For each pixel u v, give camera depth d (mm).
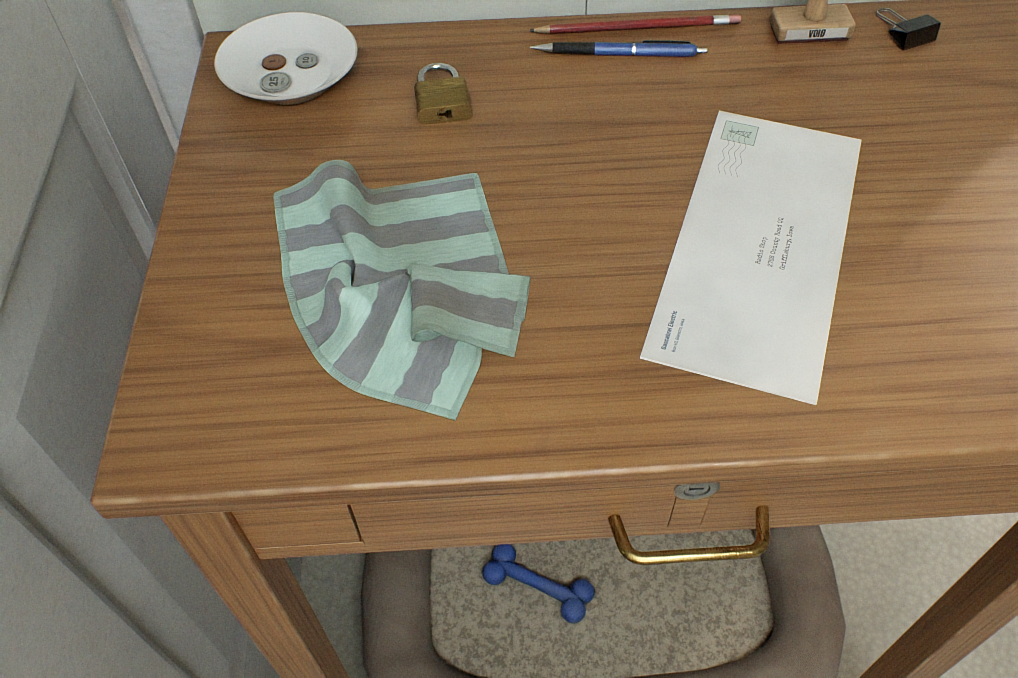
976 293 567
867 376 530
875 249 590
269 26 713
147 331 555
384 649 1094
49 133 596
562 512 584
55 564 564
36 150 576
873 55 715
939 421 510
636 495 570
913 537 1299
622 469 495
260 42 710
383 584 1143
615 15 751
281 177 637
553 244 596
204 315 563
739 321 552
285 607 689
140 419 517
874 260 584
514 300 556
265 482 492
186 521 552
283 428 512
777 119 669
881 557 1281
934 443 502
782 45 724
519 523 593
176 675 759
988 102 679
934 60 710
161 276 583
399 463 498
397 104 685
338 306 536
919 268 580
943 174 632
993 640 1209
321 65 702
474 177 633
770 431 508
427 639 1128
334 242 597
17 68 559
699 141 656
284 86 684
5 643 501
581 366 536
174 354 545
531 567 1219
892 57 713
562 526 601
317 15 713
